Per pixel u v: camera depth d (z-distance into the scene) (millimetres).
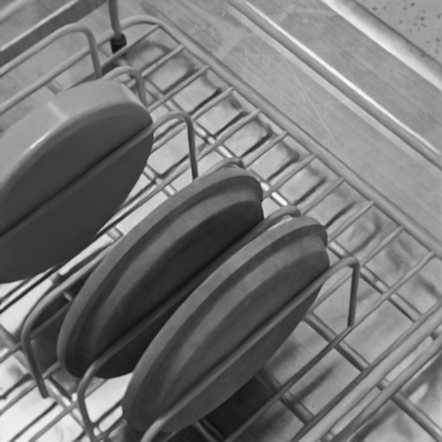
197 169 671
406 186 711
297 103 745
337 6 779
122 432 625
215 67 731
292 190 709
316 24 772
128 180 644
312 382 641
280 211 584
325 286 673
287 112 741
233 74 753
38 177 567
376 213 700
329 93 749
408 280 676
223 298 502
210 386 562
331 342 631
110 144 599
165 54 765
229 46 769
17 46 762
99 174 613
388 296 646
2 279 611
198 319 501
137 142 607
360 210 676
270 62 762
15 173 547
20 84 751
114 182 633
